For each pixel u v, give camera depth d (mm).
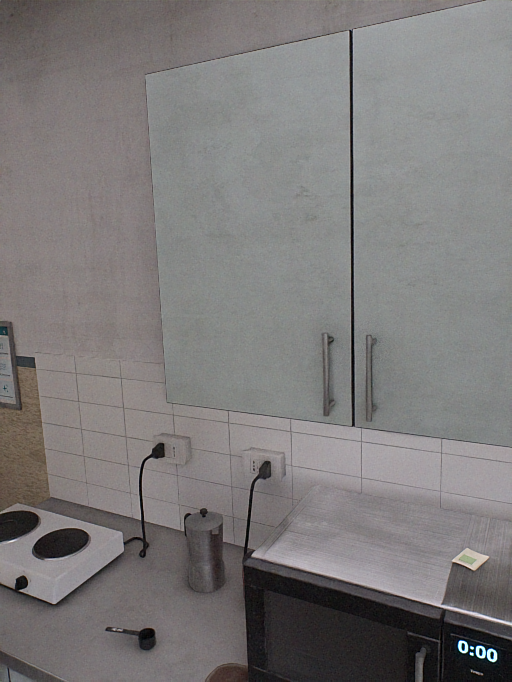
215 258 1142
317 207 1020
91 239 1742
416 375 988
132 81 1568
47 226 1822
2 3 1746
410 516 1232
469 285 920
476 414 951
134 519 1848
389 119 934
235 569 1547
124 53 1564
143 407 1751
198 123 1106
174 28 1477
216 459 1650
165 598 1432
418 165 925
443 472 1334
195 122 1109
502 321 906
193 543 1432
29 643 1288
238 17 1387
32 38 1713
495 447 1268
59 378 1909
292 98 1006
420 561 1062
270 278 1090
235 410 1184
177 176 1151
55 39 1671
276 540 1156
